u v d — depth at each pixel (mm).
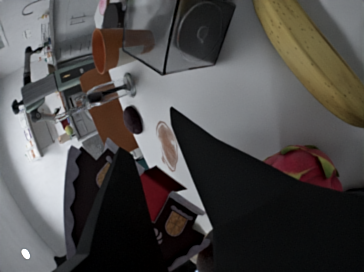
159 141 334
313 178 70
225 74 158
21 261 475
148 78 262
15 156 1286
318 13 61
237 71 147
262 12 78
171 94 237
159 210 161
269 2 66
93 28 1228
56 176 1797
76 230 101
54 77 1057
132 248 51
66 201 104
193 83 196
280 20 68
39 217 1435
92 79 540
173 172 354
